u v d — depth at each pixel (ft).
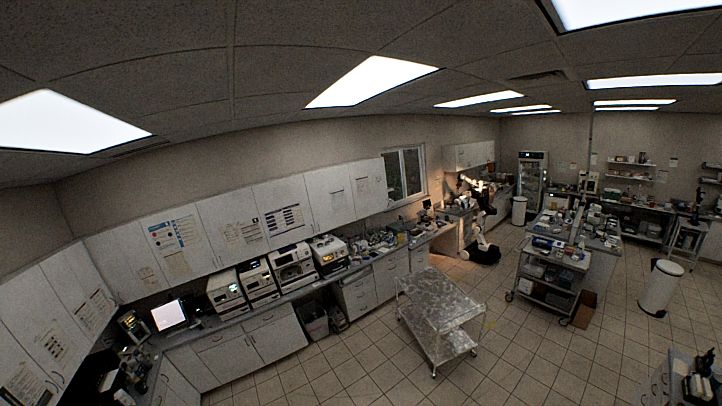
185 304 6.502
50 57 0.665
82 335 2.732
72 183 3.800
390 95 5.769
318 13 1.582
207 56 1.779
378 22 1.888
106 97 1.583
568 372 4.646
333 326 8.780
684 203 6.529
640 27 1.165
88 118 1.813
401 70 3.734
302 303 9.479
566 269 7.019
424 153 12.066
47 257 2.482
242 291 6.326
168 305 5.383
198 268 5.851
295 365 7.182
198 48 1.591
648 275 6.498
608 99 5.643
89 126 2.023
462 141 13.841
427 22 1.929
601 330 5.392
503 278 9.930
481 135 15.224
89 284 3.512
